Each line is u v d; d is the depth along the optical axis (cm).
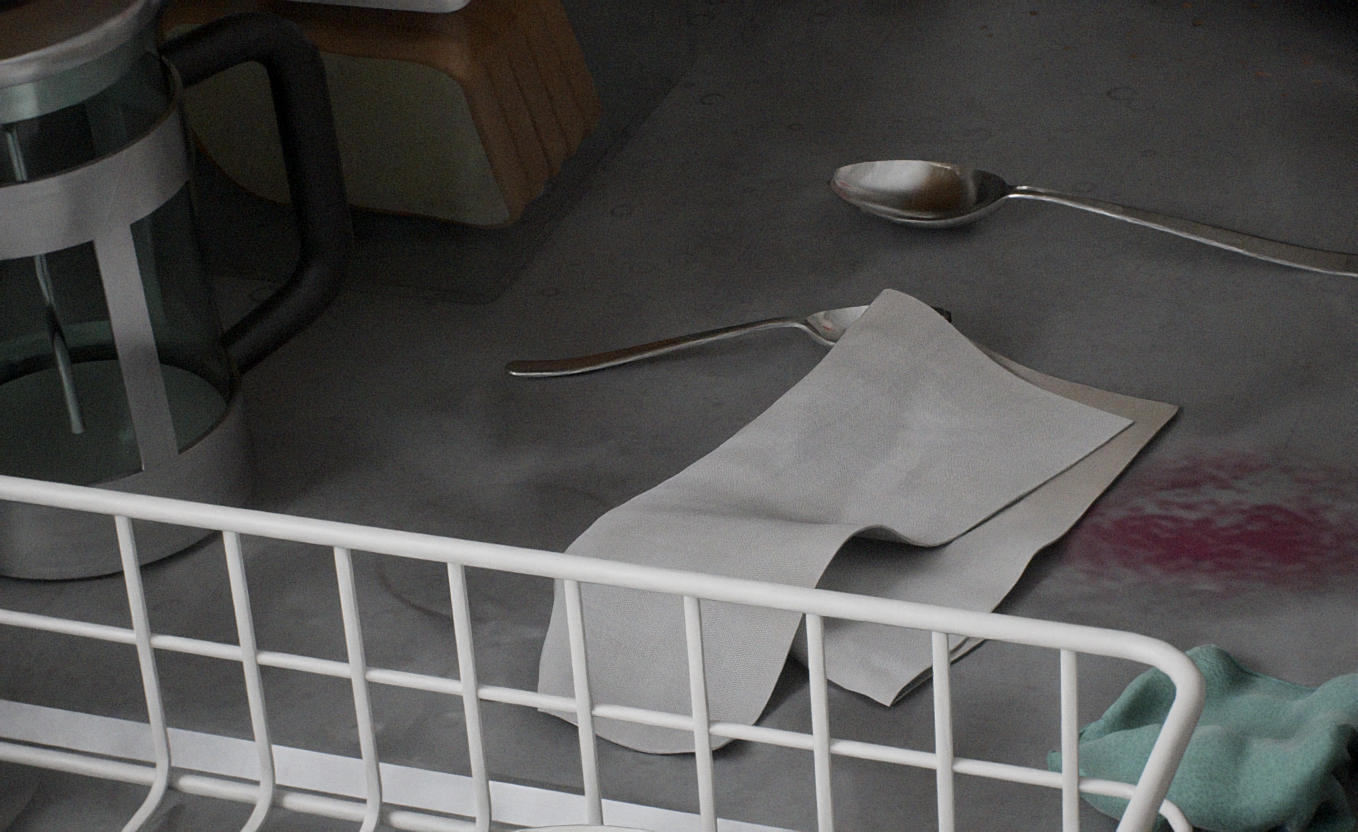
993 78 127.1
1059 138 122.7
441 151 116.2
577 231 120.0
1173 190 118.8
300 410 111.5
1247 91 124.5
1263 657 95.9
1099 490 103.2
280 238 121.5
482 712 96.9
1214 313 111.6
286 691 98.6
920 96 126.3
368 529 85.7
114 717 98.3
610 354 111.9
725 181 122.1
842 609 81.4
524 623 100.4
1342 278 112.8
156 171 99.0
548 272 117.7
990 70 127.6
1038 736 93.8
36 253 97.7
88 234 98.0
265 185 121.6
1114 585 99.4
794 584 97.1
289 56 105.2
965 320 112.6
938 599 98.7
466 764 95.0
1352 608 97.5
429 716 97.0
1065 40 129.2
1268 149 120.7
